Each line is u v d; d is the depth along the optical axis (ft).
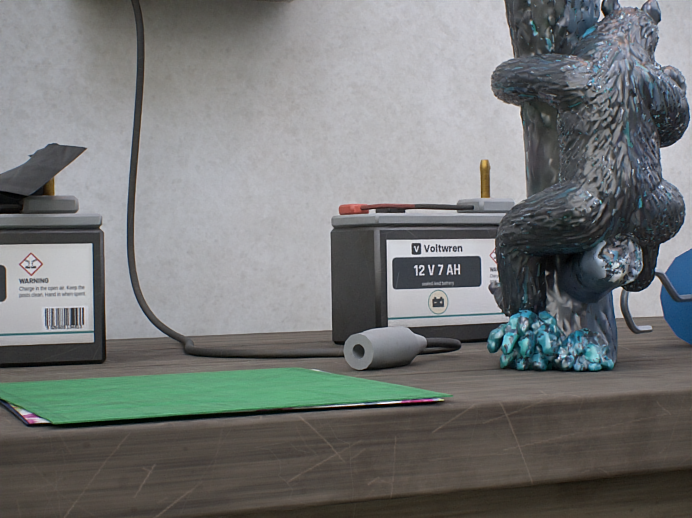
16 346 2.807
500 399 2.056
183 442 1.840
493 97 4.239
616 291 4.421
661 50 4.502
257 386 2.197
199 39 3.850
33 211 2.872
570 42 2.576
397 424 1.971
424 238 3.261
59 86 3.687
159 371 2.660
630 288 2.608
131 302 3.764
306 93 3.982
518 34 2.613
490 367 2.623
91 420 1.804
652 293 4.479
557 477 2.081
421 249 3.253
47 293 2.825
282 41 3.952
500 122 4.248
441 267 3.283
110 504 1.798
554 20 2.566
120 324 3.751
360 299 3.252
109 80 3.743
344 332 3.315
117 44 3.753
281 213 3.947
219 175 3.871
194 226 3.840
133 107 3.771
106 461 1.796
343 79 4.031
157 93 3.799
